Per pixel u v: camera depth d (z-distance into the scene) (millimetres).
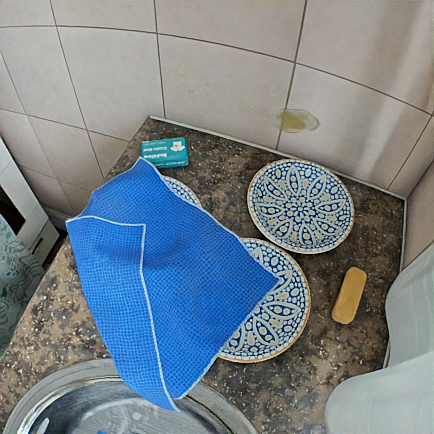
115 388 519
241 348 484
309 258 577
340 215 604
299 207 623
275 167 642
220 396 457
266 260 560
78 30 606
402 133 527
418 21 353
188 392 461
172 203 619
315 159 675
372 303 530
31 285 1402
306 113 591
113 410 576
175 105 703
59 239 1617
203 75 611
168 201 622
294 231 597
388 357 478
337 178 628
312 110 580
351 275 522
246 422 435
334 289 546
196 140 715
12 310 1095
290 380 470
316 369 477
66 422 532
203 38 540
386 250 583
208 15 497
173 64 612
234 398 458
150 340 500
